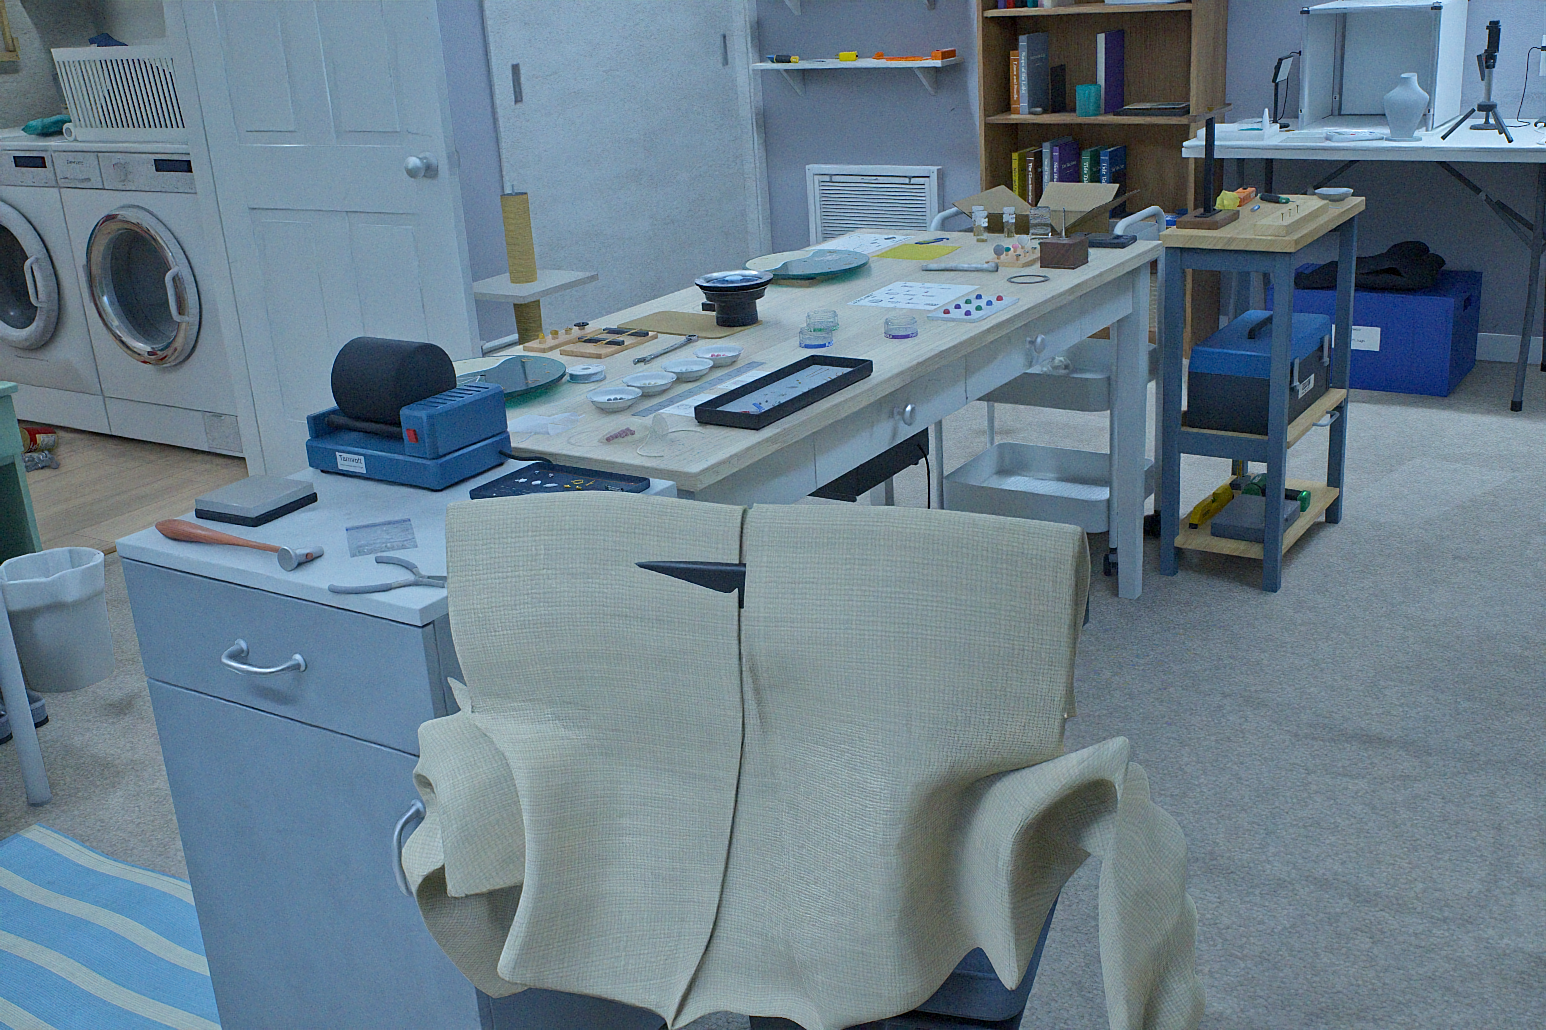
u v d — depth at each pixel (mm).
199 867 2053
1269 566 3466
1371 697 2995
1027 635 1337
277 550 1817
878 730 1360
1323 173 5206
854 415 2408
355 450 2065
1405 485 4066
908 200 6015
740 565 1390
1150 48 5353
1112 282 3174
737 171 6296
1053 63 5551
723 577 1396
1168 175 5456
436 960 1836
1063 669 1347
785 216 6374
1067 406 3545
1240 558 3678
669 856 1496
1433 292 4737
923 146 5950
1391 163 5084
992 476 4019
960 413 4919
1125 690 3086
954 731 1347
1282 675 3104
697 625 1414
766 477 2232
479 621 1465
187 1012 2301
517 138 5202
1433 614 3325
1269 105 5230
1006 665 1342
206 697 1922
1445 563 3575
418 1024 1896
